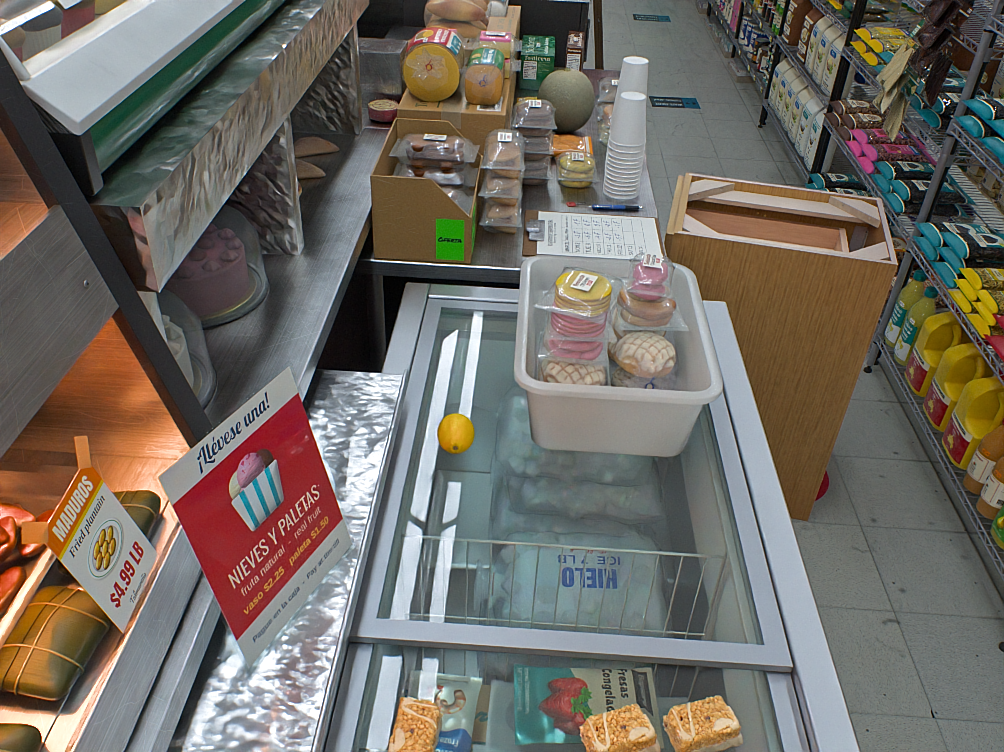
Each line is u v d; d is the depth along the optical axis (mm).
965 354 2471
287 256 1646
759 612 1164
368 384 1458
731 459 1413
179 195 989
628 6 7380
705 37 6673
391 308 2935
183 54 1125
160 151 1014
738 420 1487
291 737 941
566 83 2412
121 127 959
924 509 2549
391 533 1254
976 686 2066
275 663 1015
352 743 1006
